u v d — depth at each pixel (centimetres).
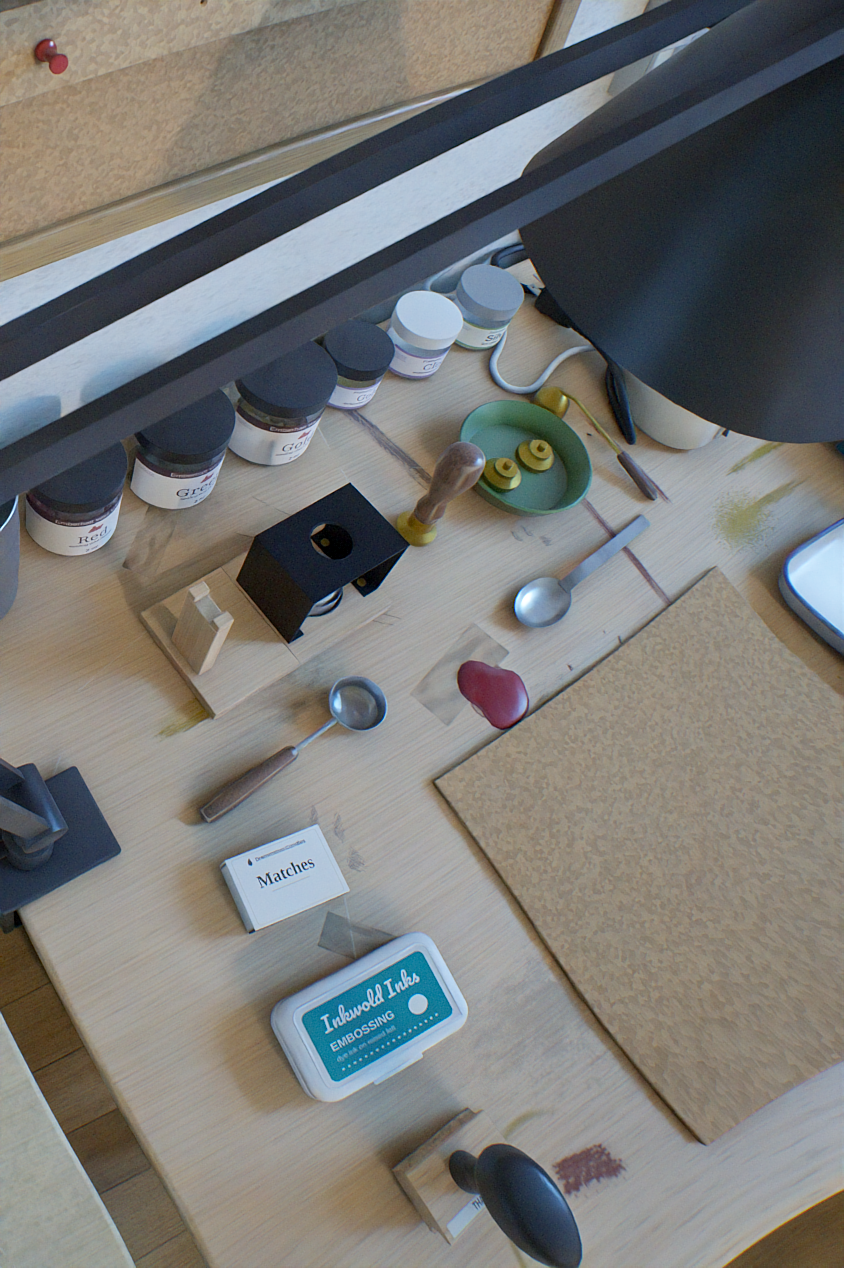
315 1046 41.1
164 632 54.1
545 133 63.3
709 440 61.2
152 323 58.8
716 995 42.7
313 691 53.1
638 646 53.6
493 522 59.2
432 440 62.8
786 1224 96.9
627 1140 40.0
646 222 25.6
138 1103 41.7
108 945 45.9
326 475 61.3
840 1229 97.5
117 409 15.3
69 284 51.9
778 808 47.6
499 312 63.3
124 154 44.4
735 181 23.1
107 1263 37.5
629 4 55.4
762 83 17.3
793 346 23.9
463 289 64.3
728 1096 40.8
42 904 47.0
